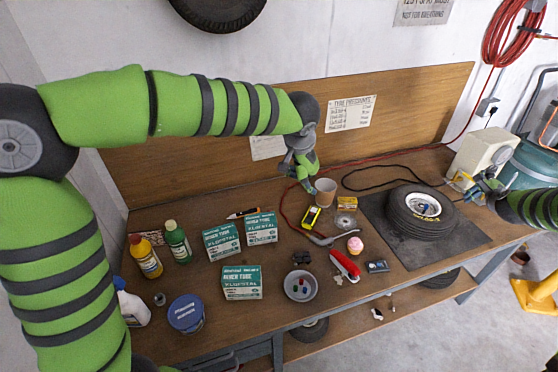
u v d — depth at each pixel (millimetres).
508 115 1734
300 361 1470
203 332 810
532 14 1206
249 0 759
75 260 261
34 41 756
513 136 1160
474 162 1191
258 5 777
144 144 1050
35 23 732
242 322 833
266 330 814
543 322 1591
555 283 1536
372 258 1006
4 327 490
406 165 1455
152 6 801
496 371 1404
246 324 828
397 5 1038
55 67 814
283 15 937
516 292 1726
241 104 342
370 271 949
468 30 1217
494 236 1075
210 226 1138
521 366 1417
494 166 1221
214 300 888
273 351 1070
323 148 1368
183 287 925
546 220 423
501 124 1773
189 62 937
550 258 1941
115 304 321
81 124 238
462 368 1422
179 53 908
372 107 1299
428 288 1508
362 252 1027
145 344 783
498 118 1720
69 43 789
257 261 1003
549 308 1625
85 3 743
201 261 1005
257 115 362
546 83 1651
